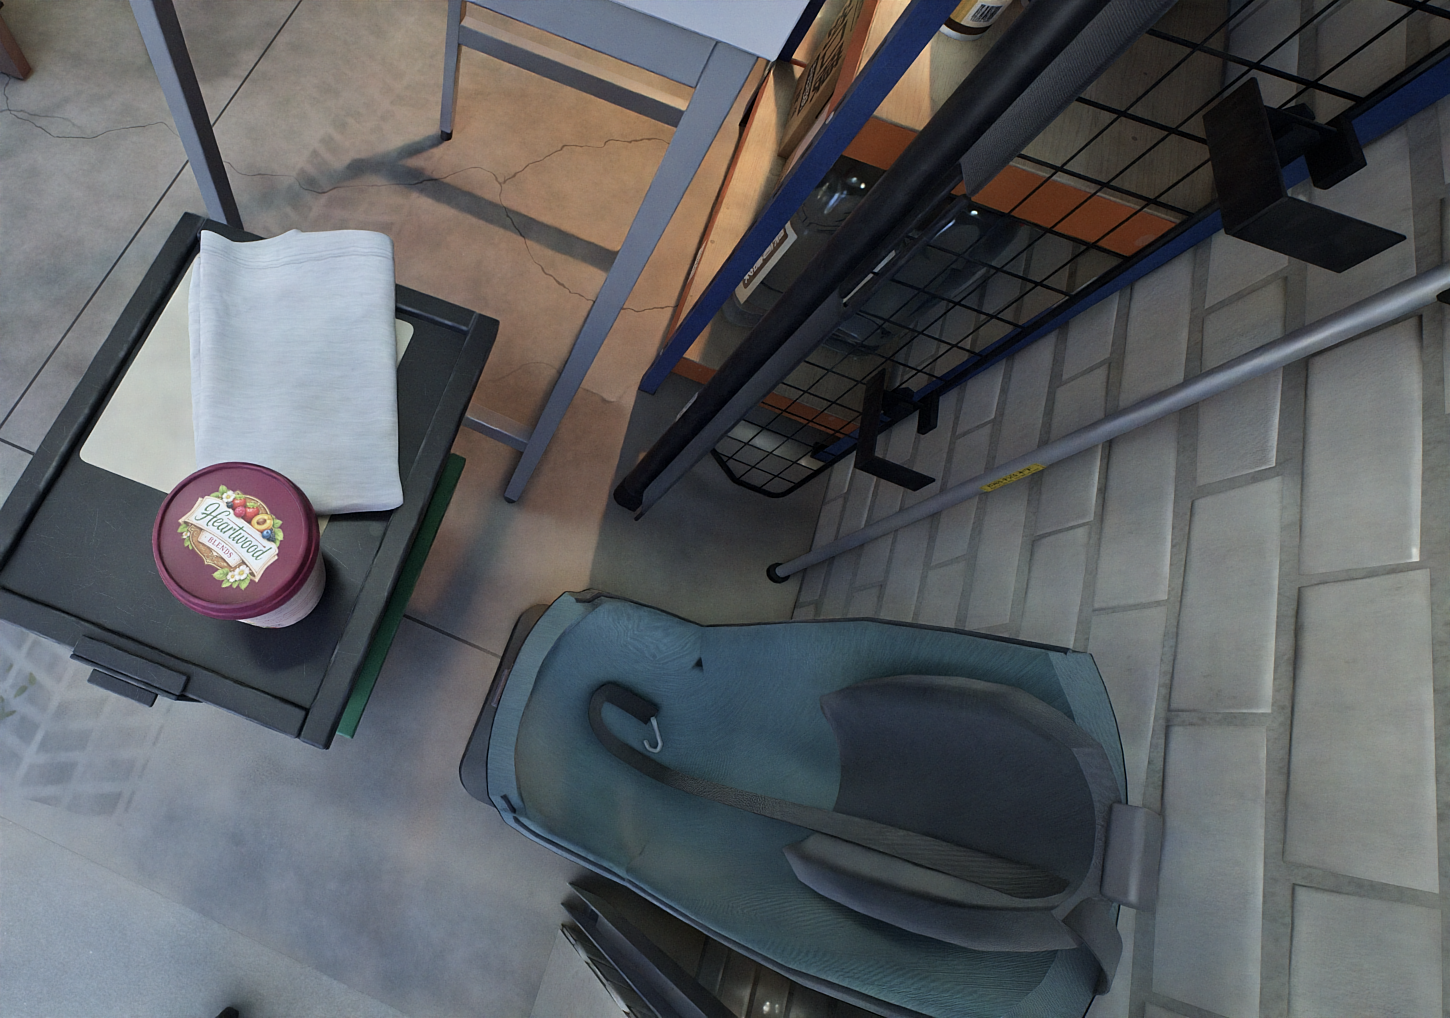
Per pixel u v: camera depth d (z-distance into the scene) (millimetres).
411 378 483
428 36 1306
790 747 645
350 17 1313
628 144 1246
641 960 665
